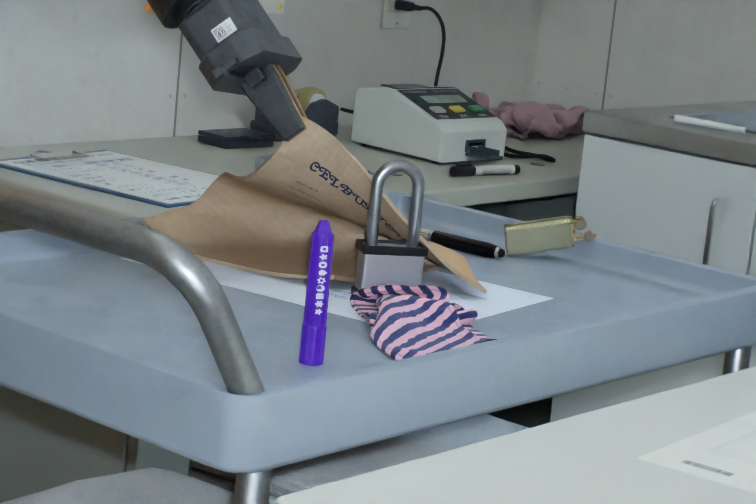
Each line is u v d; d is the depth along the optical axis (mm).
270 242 1683
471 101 2973
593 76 3468
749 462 1302
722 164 2634
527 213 3492
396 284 1529
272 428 1172
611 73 3443
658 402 1431
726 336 1593
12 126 2638
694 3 3320
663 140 2687
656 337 1505
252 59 1519
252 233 1690
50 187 2364
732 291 1602
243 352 1144
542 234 1759
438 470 1218
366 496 1154
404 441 1696
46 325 1271
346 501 1142
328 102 2992
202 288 1115
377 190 1515
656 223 2712
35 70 2649
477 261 1729
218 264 1608
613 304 1609
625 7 3411
